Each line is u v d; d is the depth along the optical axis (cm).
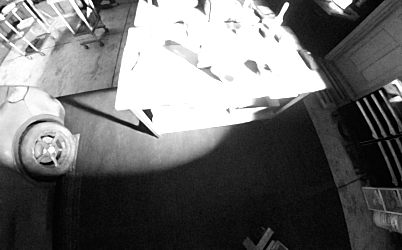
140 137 145.2
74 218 108.9
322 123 163.3
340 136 156.8
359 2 118.5
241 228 114.5
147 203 120.0
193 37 83.2
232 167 137.0
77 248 98.6
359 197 125.4
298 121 162.0
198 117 133.9
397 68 106.5
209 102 140.9
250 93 70.1
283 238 110.7
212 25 92.4
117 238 105.9
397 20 94.1
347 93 165.0
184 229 112.8
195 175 132.5
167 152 140.3
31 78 174.8
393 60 109.4
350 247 103.8
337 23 140.2
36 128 90.5
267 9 105.9
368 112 117.7
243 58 78.8
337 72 180.7
